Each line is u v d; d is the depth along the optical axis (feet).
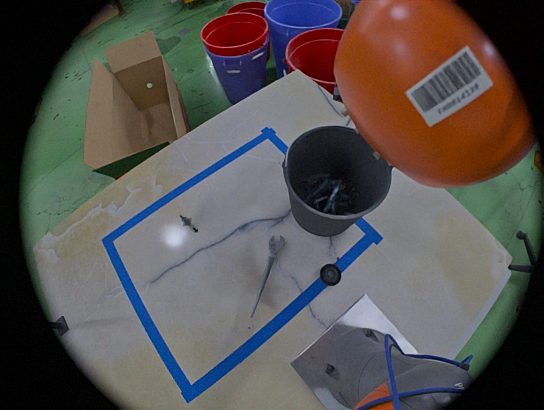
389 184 1.946
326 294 2.417
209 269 2.556
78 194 5.848
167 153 3.216
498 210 5.303
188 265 2.579
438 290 2.378
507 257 2.469
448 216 2.717
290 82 3.718
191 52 8.152
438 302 2.327
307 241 2.653
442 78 0.231
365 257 2.559
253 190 2.938
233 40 6.092
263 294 2.436
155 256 2.627
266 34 5.124
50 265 2.585
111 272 2.555
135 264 2.592
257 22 5.558
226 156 3.160
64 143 6.651
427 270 2.471
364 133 0.416
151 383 2.080
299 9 6.105
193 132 3.353
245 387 2.077
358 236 2.659
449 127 0.255
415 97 0.258
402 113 0.283
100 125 4.432
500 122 0.229
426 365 1.165
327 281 2.397
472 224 2.662
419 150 0.305
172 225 2.778
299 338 2.253
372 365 1.557
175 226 2.772
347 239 2.648
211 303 2.410
